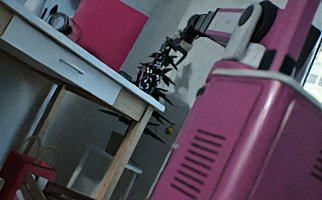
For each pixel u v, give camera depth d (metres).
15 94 1.965
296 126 0.502
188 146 0.576
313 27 0.850
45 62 1.263
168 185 0.568
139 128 1.711
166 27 2.709
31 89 2.032
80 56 1.341
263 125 0.487
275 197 0.497
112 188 1.685
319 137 0.527
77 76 1.381
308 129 0.514
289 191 0.509
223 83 0.580
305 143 0.514
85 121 2.387
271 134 0.487
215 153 0.518
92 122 2.434
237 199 0.473
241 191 0.474
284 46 0.574
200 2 2.782
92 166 2.540
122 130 2.664
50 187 1.198
